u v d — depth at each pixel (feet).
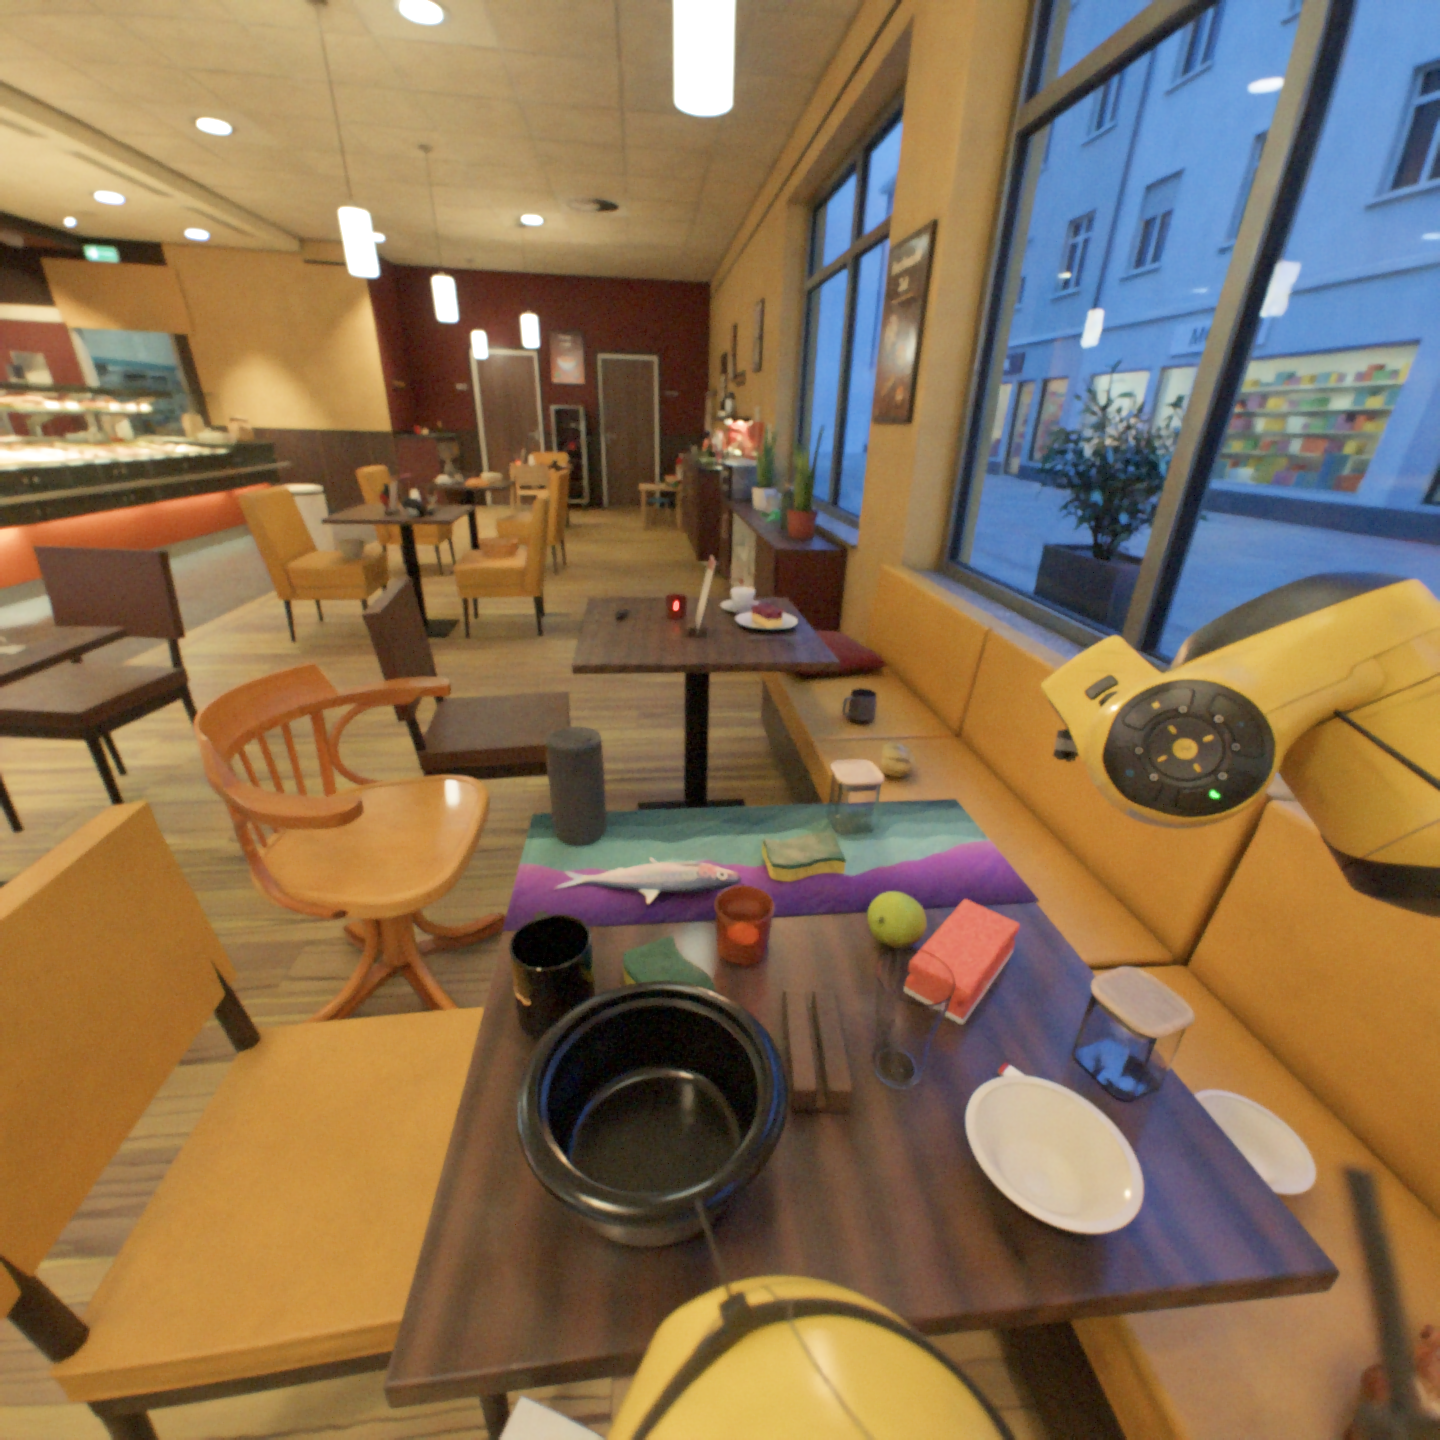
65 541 16.945
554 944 2.420
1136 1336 2.358
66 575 7.728
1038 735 5.491
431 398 31.822
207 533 22.325
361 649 13.453
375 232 24.426
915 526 9.034
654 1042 2.151
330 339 27.193
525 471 23.040
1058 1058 2.259
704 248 24.942
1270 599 1.187
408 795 5.508
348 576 13.359
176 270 25.823
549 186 18.728
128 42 12.176
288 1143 2.894
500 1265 1.677
